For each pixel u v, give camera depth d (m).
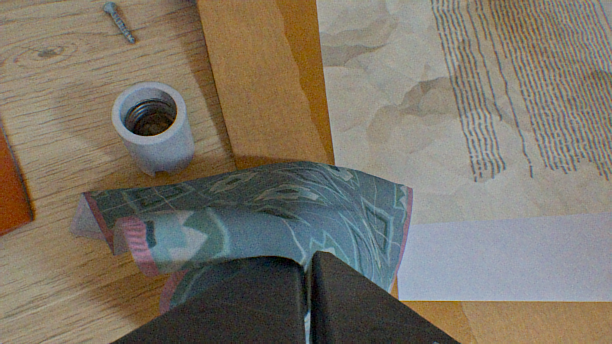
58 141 0.273
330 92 0.305
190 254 0.091
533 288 0.271
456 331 0.256
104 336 0.236
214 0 0.293
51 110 0.280
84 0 0.313
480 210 0.285
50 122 0.276
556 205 0.294
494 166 0.298
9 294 0.238
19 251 0.246
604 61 0.347
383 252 0.254
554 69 0.335
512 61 0.335
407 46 0.327
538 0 0.360
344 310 0.074
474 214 0.283
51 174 0.265
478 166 0.297
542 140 0.312
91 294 0.243
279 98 0.295
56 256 0.248
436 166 0.292
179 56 0.306
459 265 0.271
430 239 0.275
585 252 0.285
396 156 0.292
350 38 0.323
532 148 0.308
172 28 0.314
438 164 0.293
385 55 0.322
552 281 0.274
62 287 0.242
